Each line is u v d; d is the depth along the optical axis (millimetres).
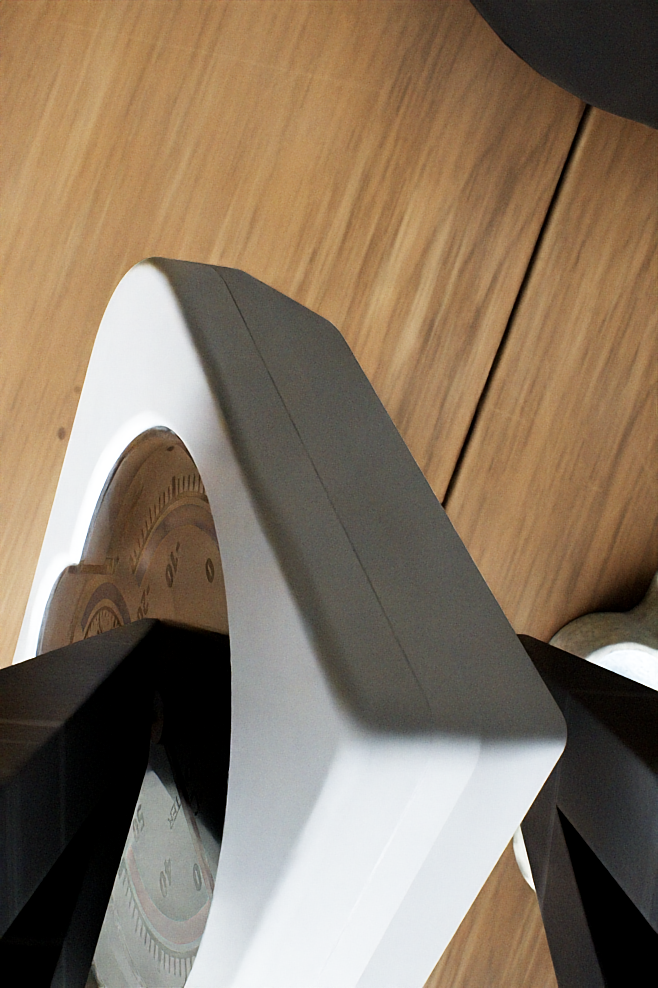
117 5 386
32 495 390
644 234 417
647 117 381
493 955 422
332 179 400
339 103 399
